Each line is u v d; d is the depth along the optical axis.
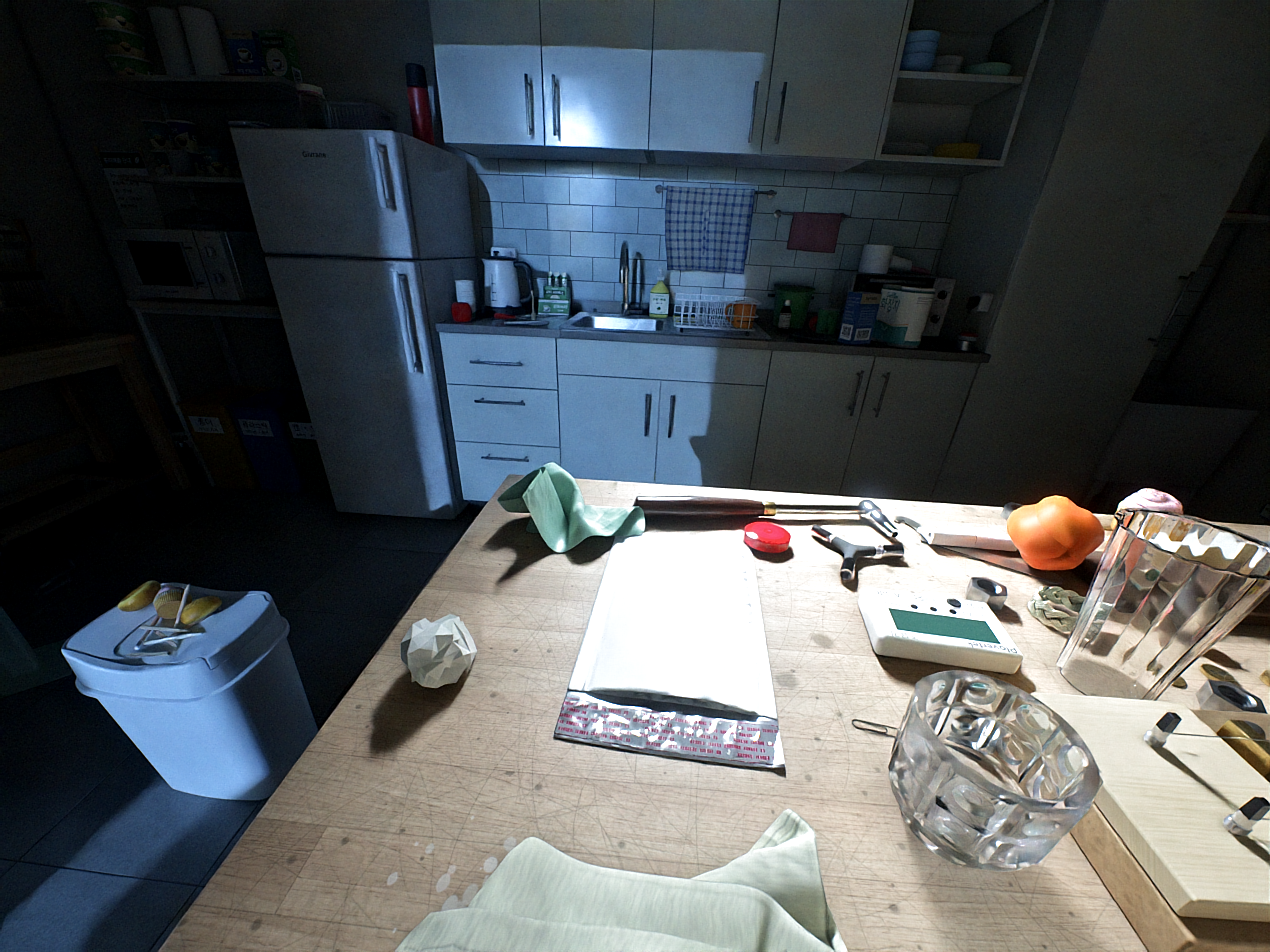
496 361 1.862
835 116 1.640
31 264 1.879
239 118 2.019
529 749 0.314
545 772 0.301
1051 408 1.826
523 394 1.916
